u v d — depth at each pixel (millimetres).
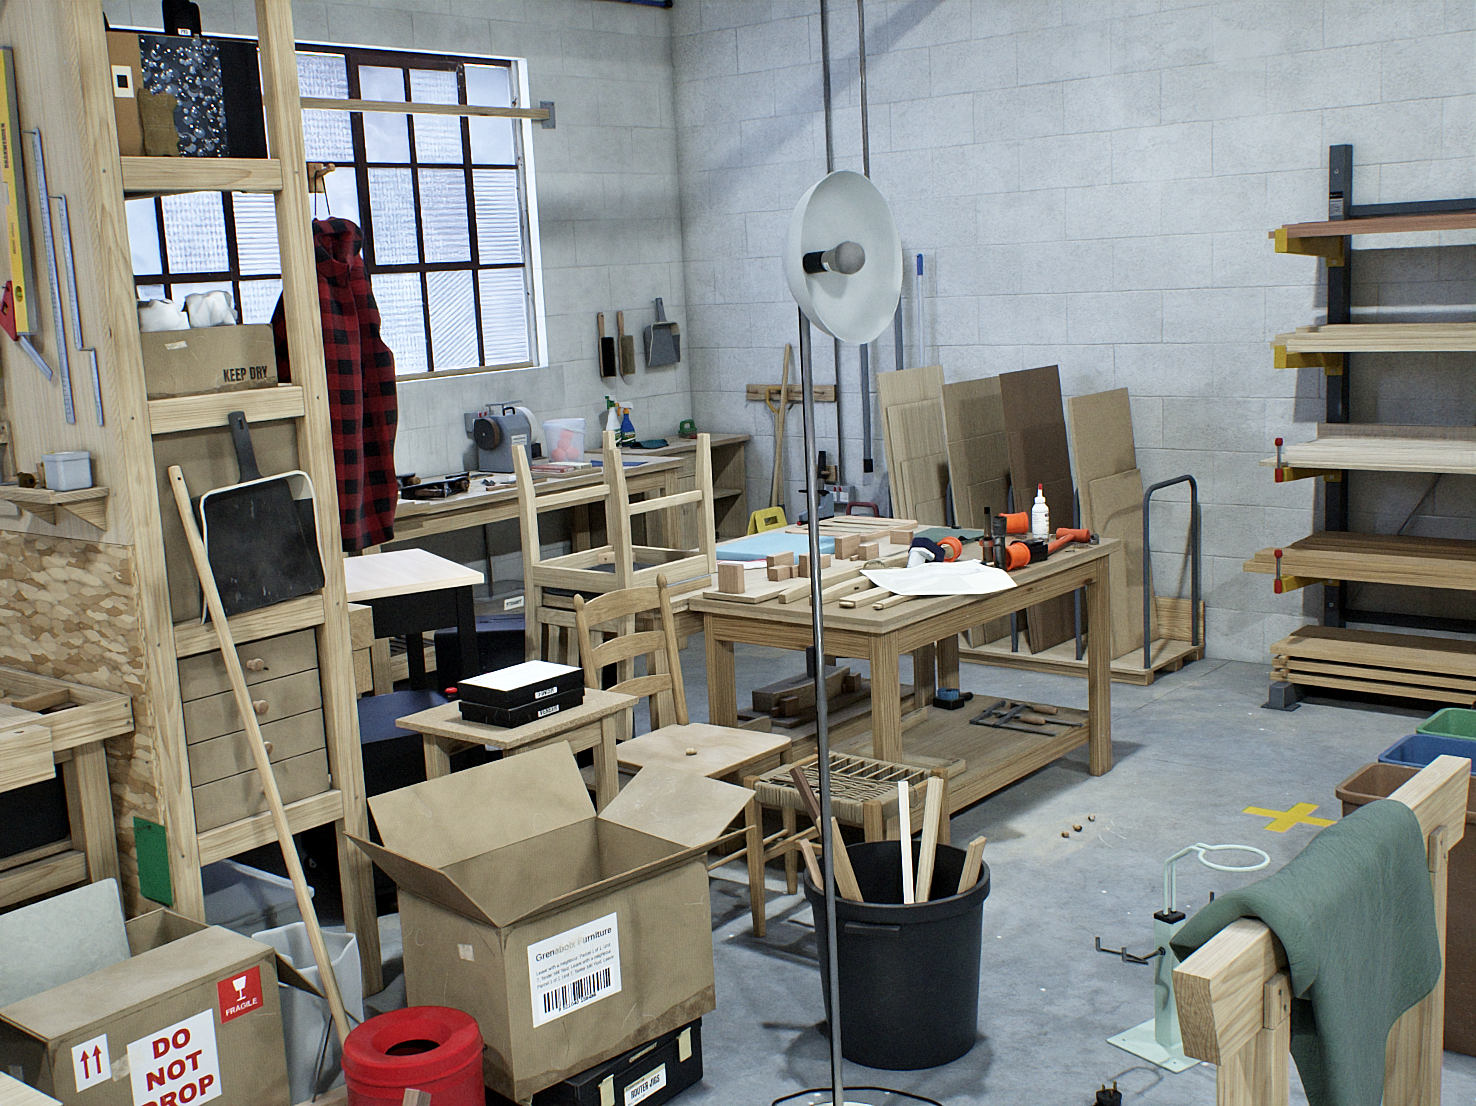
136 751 3704
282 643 3935
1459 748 3973
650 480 7540
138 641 3619
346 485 4183
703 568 5084
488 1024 3310
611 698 4207
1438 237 6258
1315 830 5005
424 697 5091
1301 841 4920
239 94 3812
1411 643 6283
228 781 3849
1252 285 6747
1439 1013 2429
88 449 3617
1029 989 4032
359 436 4199
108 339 3513
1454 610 6451
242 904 4139
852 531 5847
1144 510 6623
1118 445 7038
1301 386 6688
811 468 3115
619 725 4880
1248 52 6598
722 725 4996
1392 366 6446
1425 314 6335
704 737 4687
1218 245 6810
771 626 4783
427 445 7449
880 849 3953
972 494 7248
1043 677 6951
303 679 3989
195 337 3749
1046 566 5163
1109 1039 3745
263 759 3586
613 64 8170
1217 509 7006
